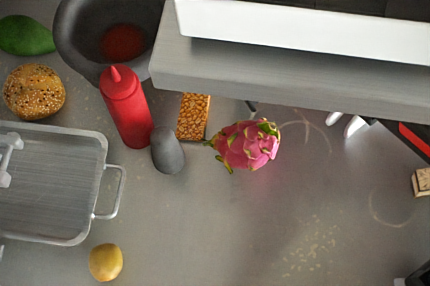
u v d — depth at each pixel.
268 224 0.962
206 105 1.030
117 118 0.926
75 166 1.018
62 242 0.935
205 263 0.945
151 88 1.066
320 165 0.993
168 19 0.482
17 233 0.945
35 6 1.148
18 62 1.104
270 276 0.931
